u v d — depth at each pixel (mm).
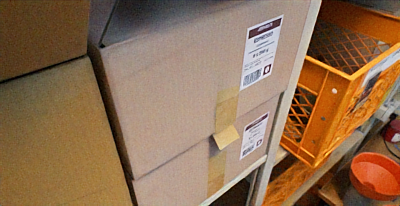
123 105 289
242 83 415
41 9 155
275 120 605
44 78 229
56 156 277
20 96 224
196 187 522
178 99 340
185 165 453
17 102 225
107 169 336
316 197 1958
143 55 272
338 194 1304
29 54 194
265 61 424
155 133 346
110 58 250
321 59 1108
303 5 413
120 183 366
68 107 257
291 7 395
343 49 1021
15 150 245
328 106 606
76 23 188
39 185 282
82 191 328
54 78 235
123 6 315
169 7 313
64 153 282
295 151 748
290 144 752
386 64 660
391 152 1495
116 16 293
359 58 987
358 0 933
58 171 289
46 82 232
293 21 418
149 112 319
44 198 296
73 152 289
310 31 485
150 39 267
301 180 1256
